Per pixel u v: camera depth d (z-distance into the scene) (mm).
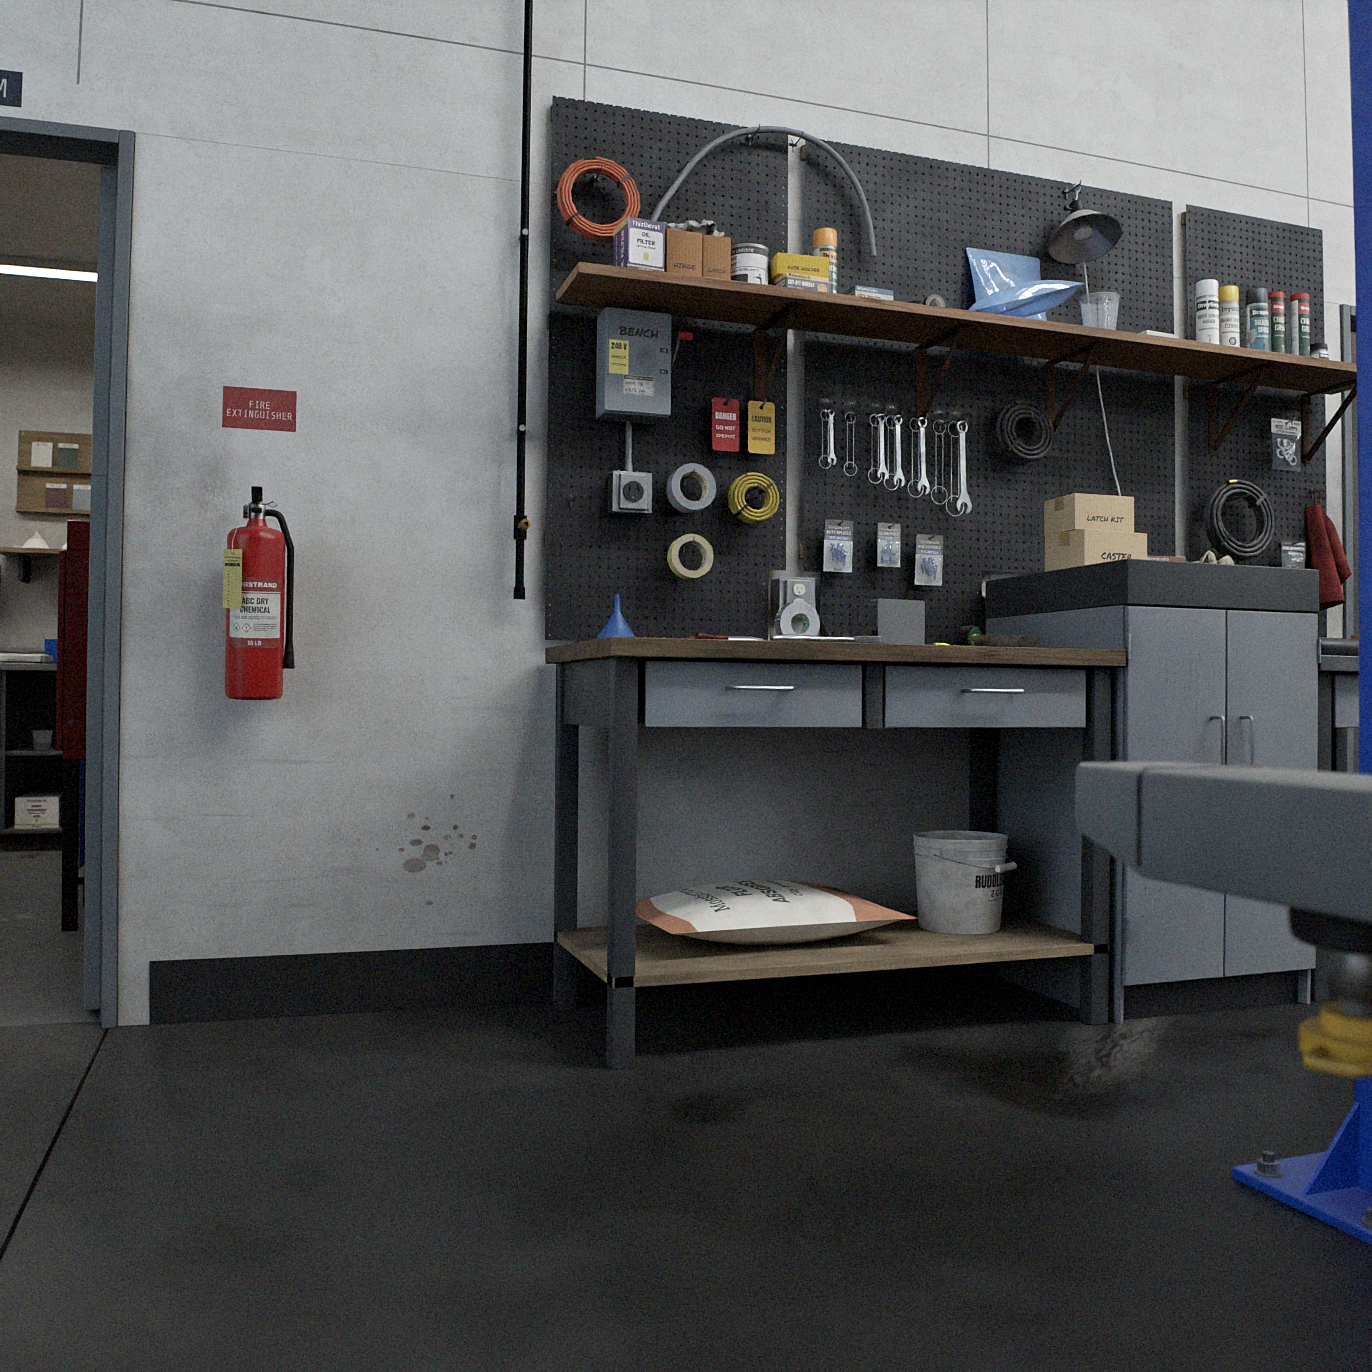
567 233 3197
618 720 2598
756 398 3354
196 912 2916
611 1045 2591
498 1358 1433
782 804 3395
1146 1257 1705
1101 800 1225
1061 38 3717
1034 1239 1768
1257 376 3661
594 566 3210
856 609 3446
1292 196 3996
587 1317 1535
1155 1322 1521
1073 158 3724
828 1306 1568
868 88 3505
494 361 3157
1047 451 3575
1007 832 3450
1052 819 3251
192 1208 1842
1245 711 3085
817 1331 1504
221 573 2943
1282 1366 1411
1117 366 3681
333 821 3019
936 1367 1420
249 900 2955
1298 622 3143
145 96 2896
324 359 3024
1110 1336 1488
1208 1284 1621
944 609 3534
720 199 3332
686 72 3331
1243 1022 2985
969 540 3563
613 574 3226
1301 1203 1854
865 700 2788
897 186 3503
